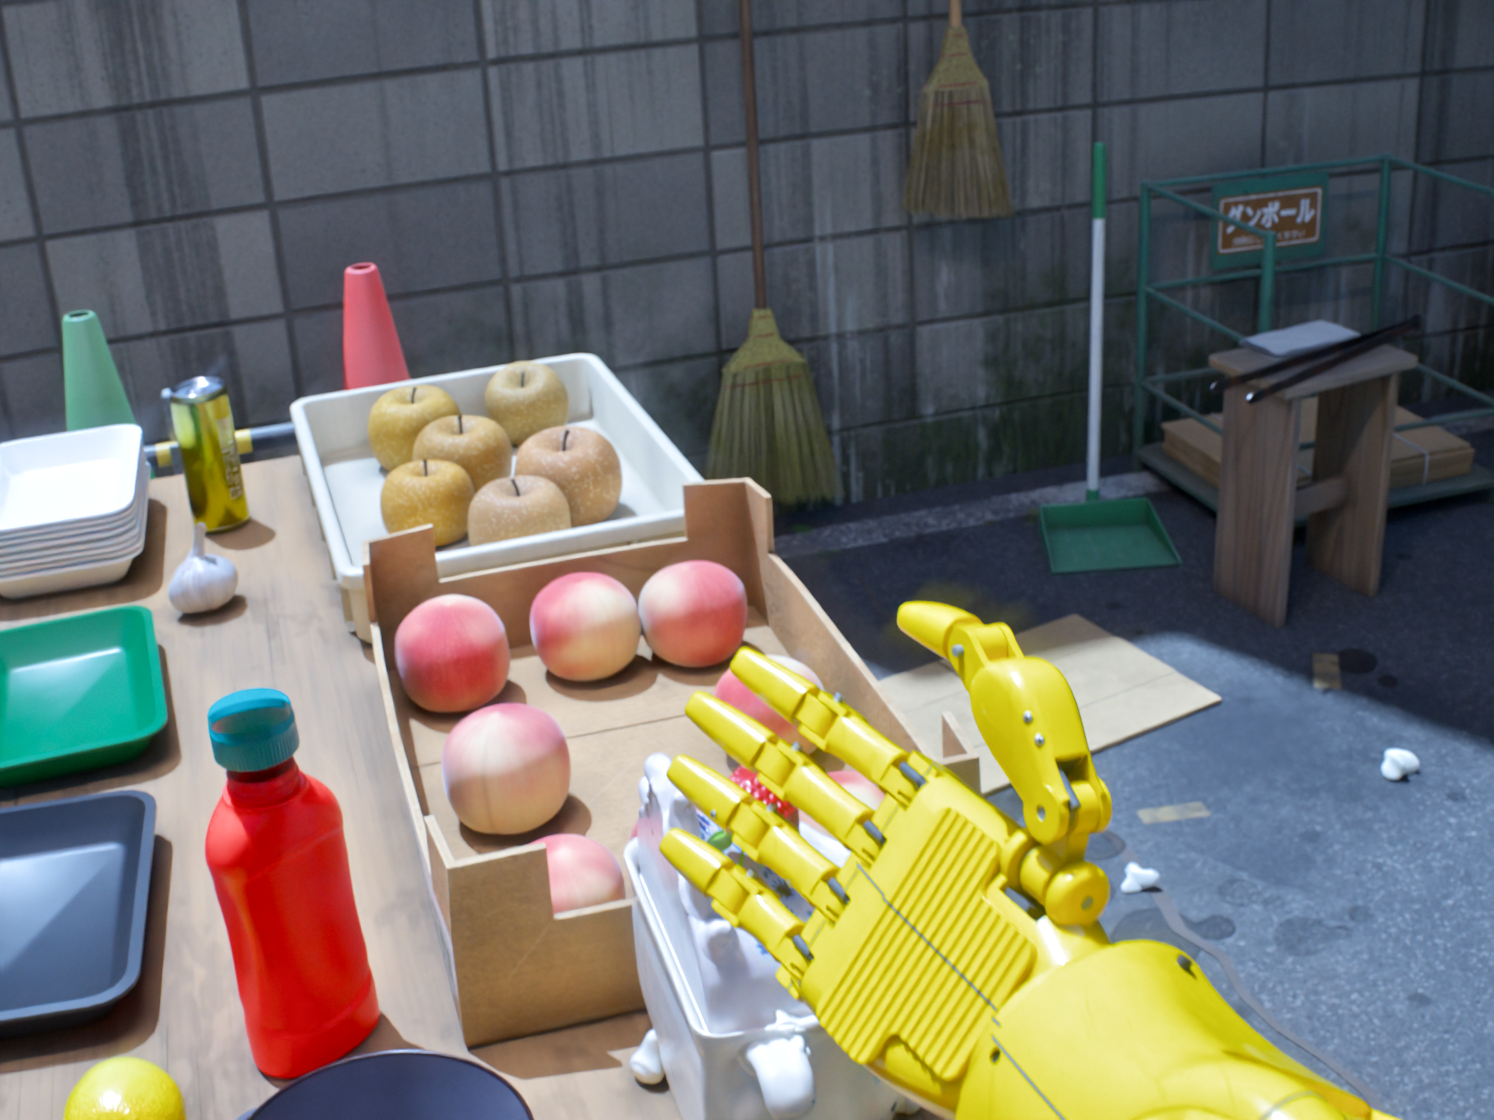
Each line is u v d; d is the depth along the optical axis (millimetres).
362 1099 807
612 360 3321
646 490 1601
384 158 3047
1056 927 438
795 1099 718
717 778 553
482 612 1238
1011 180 3428
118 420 2711
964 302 3500
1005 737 450
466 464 1556
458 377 1739
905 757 517
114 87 2861
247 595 1464
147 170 2929
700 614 1253
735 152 3238
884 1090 797
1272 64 3505
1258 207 3497
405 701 1263
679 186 3231
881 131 3313
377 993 974
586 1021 945
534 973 918
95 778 1203
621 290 3273
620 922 920
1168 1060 362
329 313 3124
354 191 3056
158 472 3136
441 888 905
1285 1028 2062
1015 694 446
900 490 3620
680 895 750
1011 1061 392
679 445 3431
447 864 889
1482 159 3760
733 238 3301
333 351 3150
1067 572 3240
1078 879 435
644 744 1193
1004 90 3352
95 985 984
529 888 898
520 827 1082
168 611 1444
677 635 1258
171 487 1701
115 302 2997
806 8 3172
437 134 3059
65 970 998
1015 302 3535
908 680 2888
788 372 3303
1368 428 2985
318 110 2980
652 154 3199
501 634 1240
